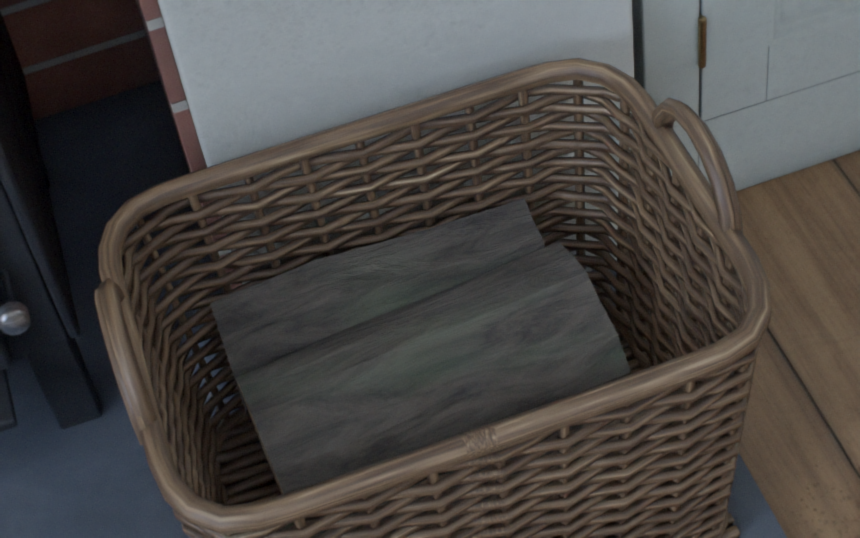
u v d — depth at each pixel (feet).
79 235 4.640
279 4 3.423
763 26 4.080
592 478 3.196
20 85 4.350
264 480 3.919
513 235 3.818
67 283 3.938
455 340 3.594
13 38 4.783
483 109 3.661
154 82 5.090
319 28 3.506
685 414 3.109
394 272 3.765
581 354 3.585
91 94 5.037
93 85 5.015
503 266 3.773
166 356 3.652
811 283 4.258
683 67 4.087
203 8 3.361
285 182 3.607
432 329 3.612
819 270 4.286
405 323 3.651
